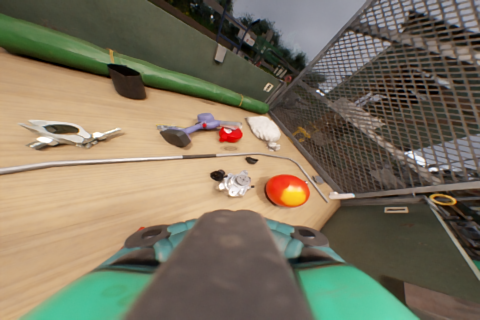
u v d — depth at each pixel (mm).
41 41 317
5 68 304
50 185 214
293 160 701
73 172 239
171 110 499
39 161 227
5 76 292
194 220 59
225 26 5980
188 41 507
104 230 210
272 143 672
